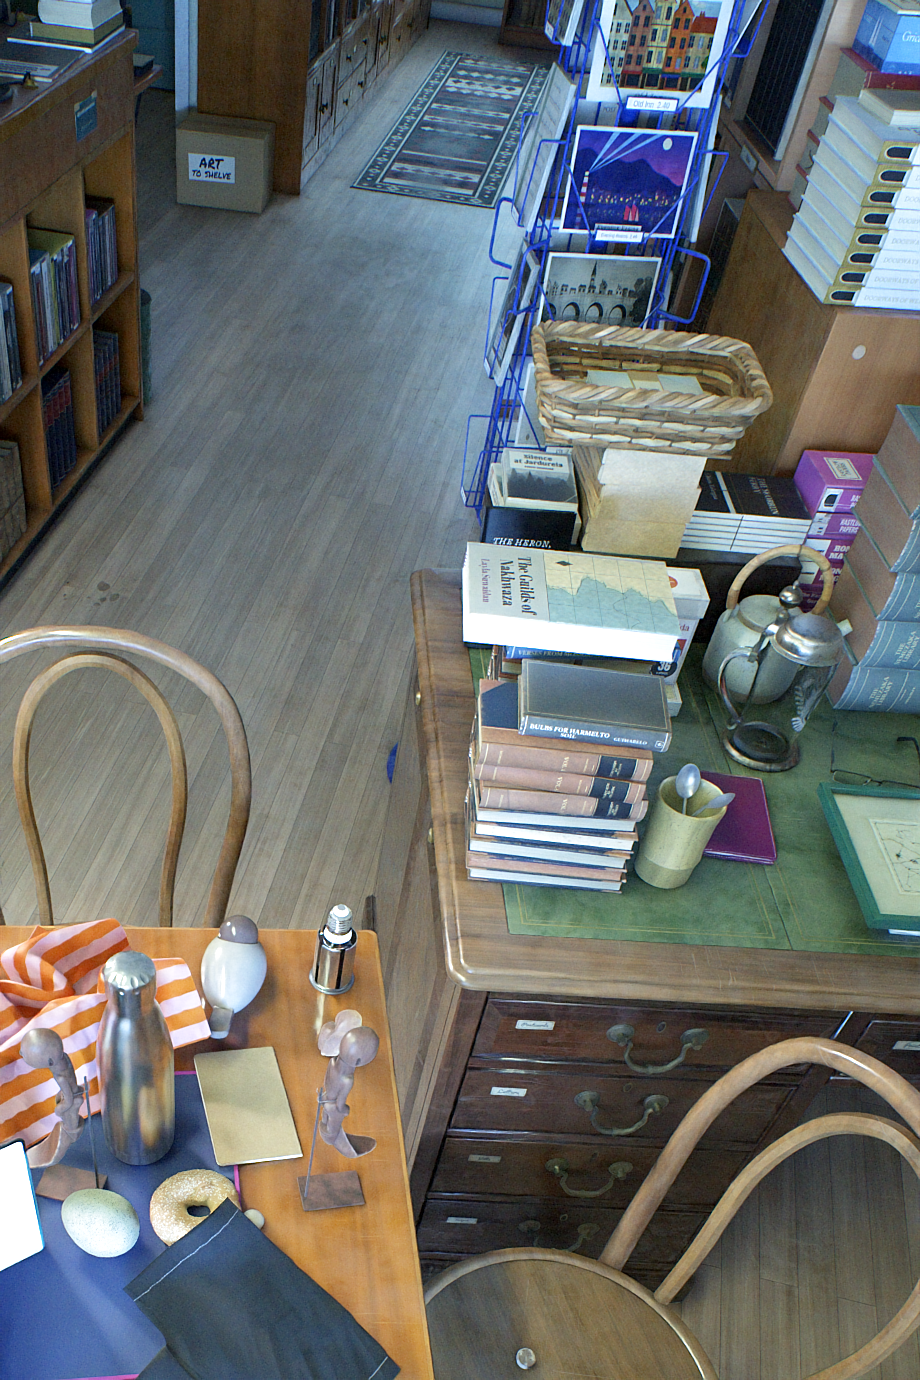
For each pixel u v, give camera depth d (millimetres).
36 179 2709
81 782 2646
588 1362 1354
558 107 1732
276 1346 1034
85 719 2790
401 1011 1787
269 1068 1223
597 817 1300
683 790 1347
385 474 3643
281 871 2503
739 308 1885
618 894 1382
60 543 3280
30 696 1483
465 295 4607
